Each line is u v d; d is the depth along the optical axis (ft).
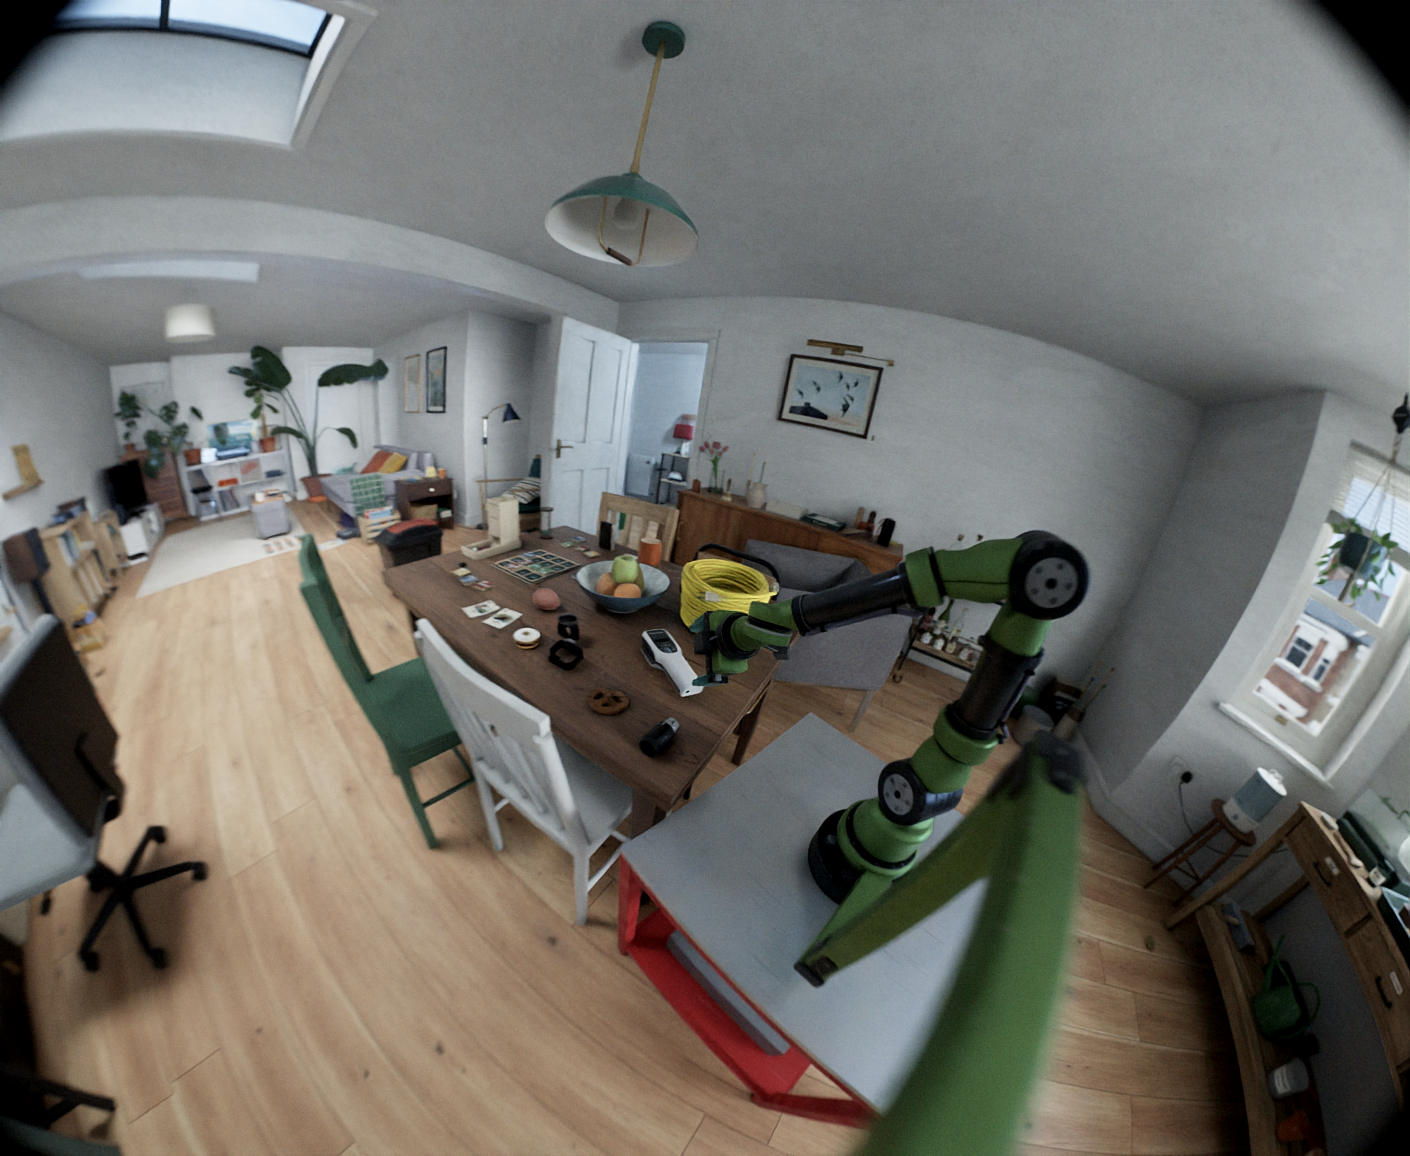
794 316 7.125
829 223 3.814
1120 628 5.451
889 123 1.775
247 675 4.060
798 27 1.001
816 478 8.318
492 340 9.776
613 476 11.157
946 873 0.627
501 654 2.526
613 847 3.614
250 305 4.758
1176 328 2.307
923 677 7.788
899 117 1.665
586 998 2.237
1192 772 2.978
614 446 10.643
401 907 2.443
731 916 1.416
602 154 2.841
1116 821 3.995
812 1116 1.043
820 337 7.052
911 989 1.105
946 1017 0.204
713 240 4.981
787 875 1.628
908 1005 1.042
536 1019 1.992
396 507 10.381
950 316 5.516
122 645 3.175
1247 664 2.410
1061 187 1.597
